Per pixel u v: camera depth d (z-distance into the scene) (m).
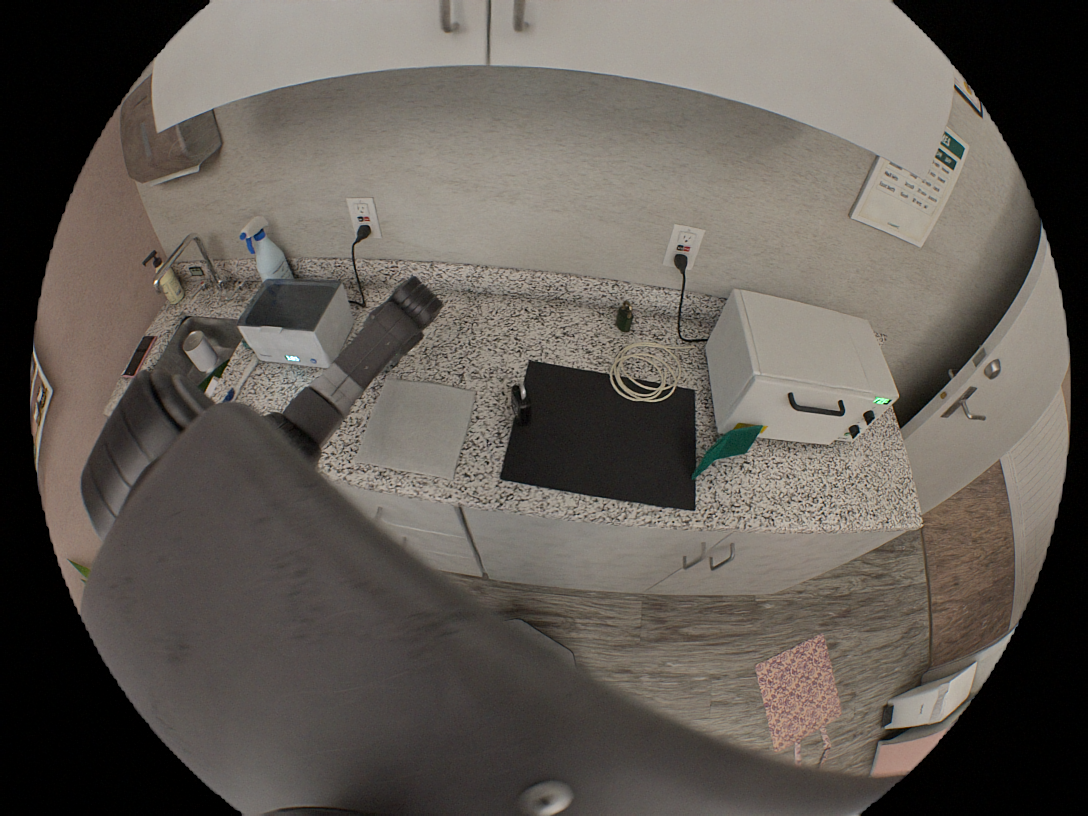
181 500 0.086
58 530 0.461
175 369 0.984
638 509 0.761
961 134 0.457
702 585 1.253
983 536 1.591
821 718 1.164
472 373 0.908
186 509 0.085
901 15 0.166
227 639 0.070
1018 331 0.581
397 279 1.028
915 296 0.858
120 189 0.655
